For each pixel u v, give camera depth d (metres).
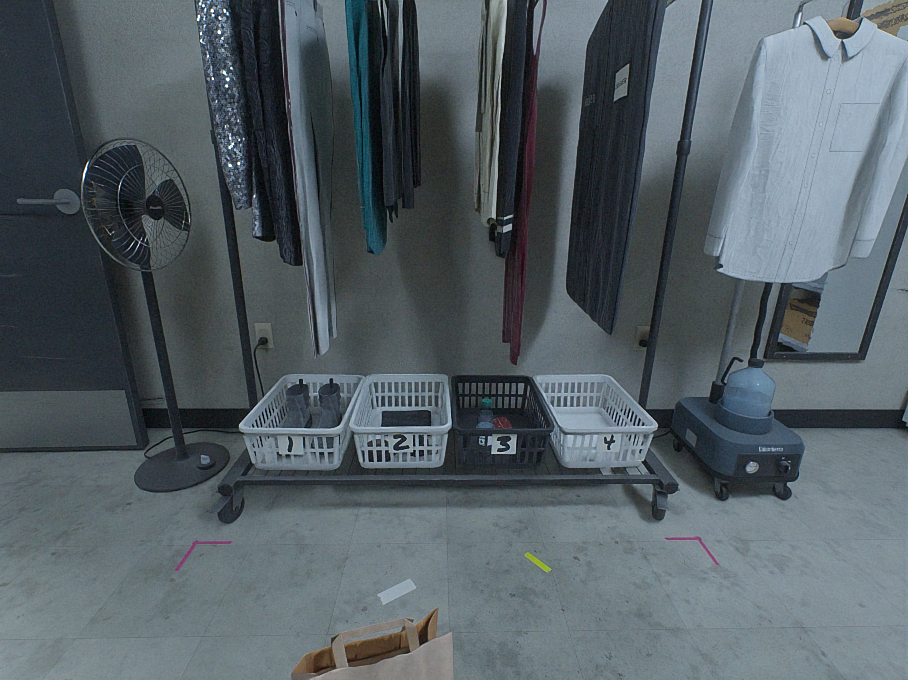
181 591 1.245
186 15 1.589
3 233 1.599
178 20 1.593
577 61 1.670
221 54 1.110
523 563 1.360
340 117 1.704
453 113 1.712
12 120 1.494
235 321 1.936
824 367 2.089
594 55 1.453
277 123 1.199
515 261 1.446
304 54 1.339
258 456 1.491
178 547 1.396
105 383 1.793
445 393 1.751
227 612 1.186
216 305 1.912
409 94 1.298
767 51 1.299
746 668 1.070
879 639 1.146
